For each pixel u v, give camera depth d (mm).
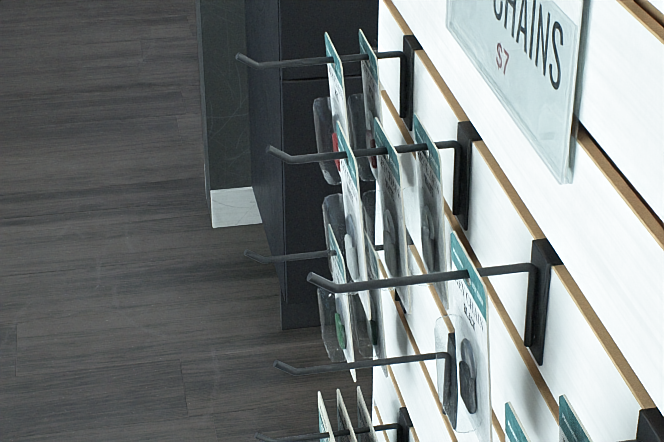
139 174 3155
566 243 618
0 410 2364
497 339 750
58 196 3061
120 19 4048
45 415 2351
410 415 1008
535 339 672
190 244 2869
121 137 3331
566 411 546
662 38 494
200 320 2613
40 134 3348
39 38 3914
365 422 1039
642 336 537
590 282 591
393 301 1031
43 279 2747
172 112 3460
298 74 2241
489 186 736
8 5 4157
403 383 1023
